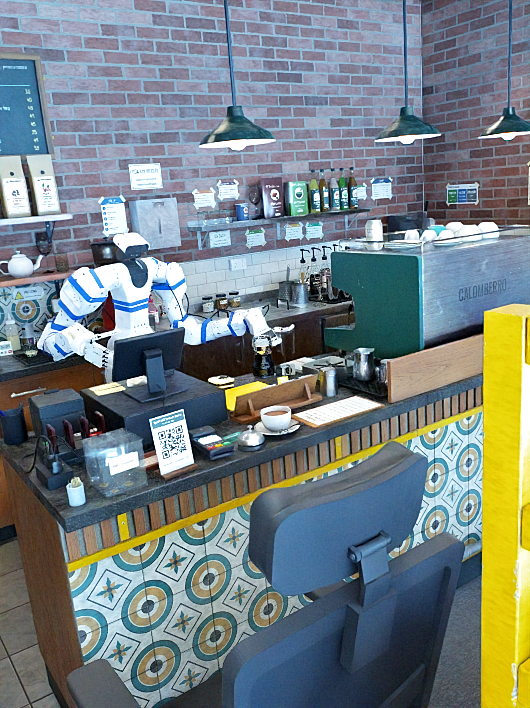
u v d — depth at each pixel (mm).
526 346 511
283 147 4544
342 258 2610
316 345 4165
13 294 3666
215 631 1983
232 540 1962
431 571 1055
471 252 2434
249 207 4466
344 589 961
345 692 1061
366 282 2522
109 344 2798
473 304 2491
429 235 2663
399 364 2197
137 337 2075
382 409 2160
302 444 1978
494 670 612
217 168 4276
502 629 593
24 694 2285
